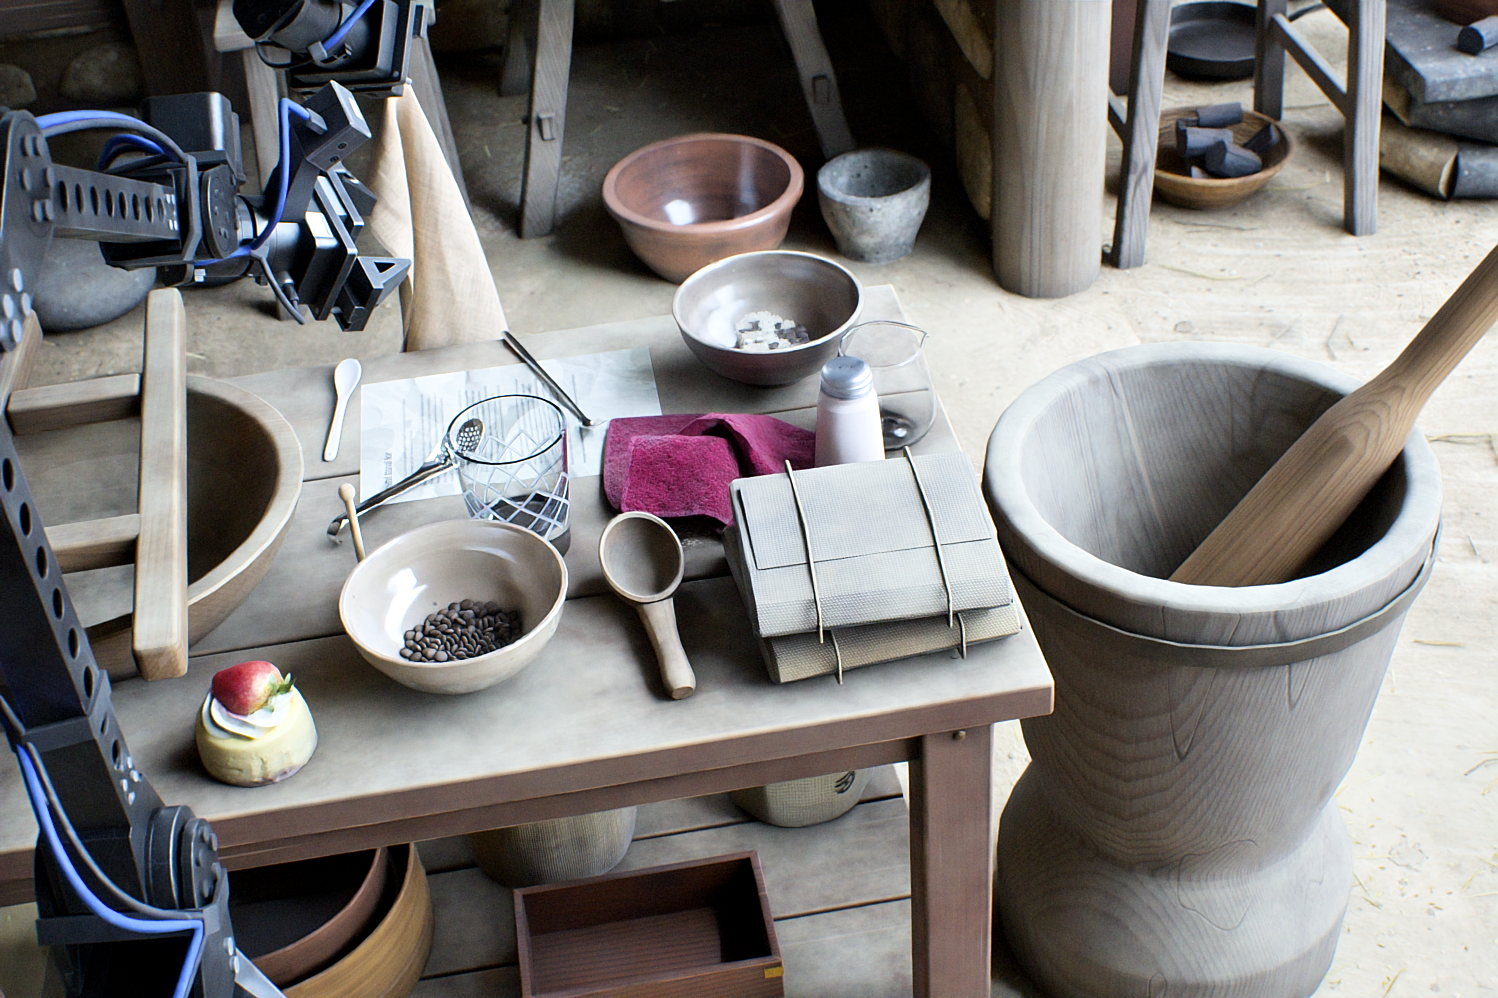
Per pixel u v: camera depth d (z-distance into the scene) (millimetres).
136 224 1165
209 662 1479
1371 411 1637
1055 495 1768
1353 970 1931
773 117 3420
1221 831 1709
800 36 3079
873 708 1397
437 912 1854
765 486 1487
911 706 1398
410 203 1733
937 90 3181
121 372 2916
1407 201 3072
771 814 1890
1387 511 1656
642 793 1462
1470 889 2001
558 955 1795
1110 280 2944
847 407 1536
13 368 1561
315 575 1552
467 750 1389
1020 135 2773
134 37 3003
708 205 3133
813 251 3061
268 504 1465
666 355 1765
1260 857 1768
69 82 3570
